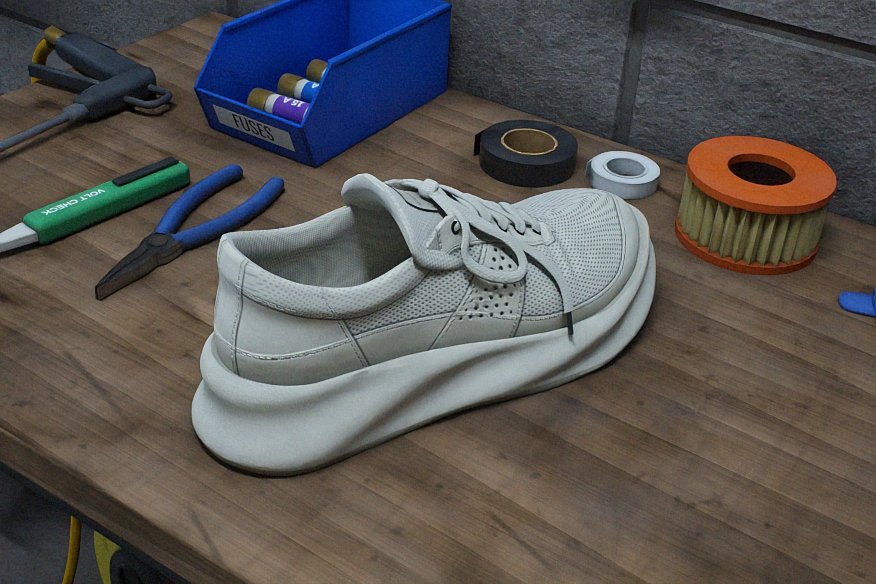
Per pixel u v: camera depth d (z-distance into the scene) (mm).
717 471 570
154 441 569
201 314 660
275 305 508
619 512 543
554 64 876
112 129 849
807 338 668
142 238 725
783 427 600
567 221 634
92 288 677
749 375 636
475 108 908
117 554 988
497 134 829
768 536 534
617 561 517
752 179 762
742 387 627
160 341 637
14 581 1615
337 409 548
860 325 681
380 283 531
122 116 867
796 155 751
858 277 726
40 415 581
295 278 587
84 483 546
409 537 523
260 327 516
